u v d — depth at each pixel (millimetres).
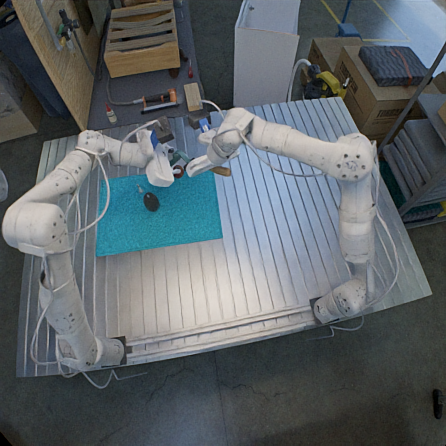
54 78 1211
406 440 1441
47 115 2616
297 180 1351
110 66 1543
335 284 1127
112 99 1669
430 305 1811
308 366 1663
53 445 1424
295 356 1690
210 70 2876
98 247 1191
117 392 1589
